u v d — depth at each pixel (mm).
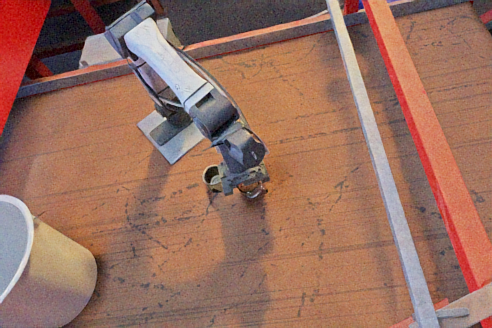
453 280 723
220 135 695
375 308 726
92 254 922
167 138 1044
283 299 771
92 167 1071
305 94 1046
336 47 1116
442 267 739
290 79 1088
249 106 1067
